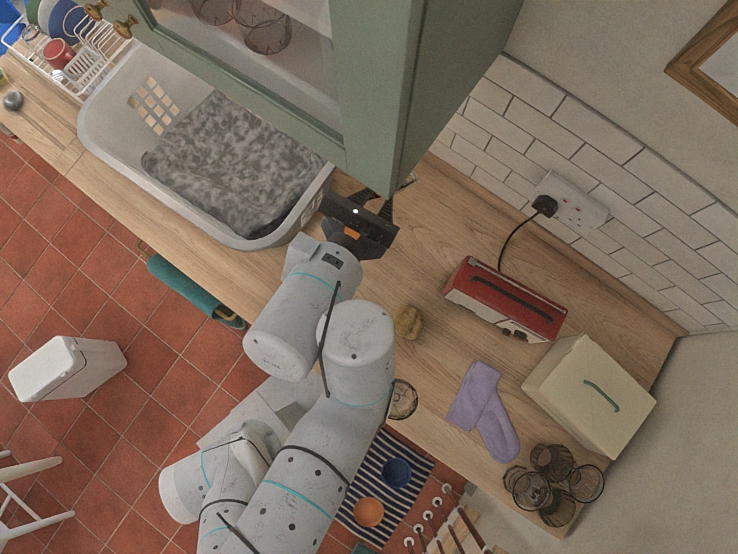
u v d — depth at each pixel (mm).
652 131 643
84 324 1999
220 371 1965
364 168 583
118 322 2004
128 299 2026
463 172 1129
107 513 1825
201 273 1131
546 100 726
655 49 522
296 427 598
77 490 1842
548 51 646
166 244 1145
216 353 1981
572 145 781
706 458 778
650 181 722
